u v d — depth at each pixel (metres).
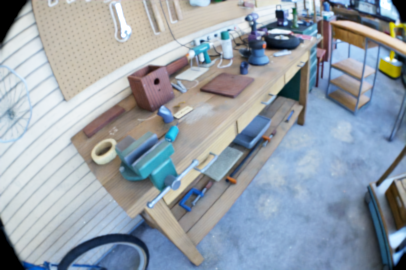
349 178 1.379
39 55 0.598
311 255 1.026
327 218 1.191
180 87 0.980
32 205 0.725
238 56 1.209
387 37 1.267
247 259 1.118
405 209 0.721
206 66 1.126
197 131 0.710
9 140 0.518
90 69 0.812
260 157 1.443
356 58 3.170
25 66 0.557
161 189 0.499
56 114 0.765
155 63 1.127
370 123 1.779
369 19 3.893
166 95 0.884
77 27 0.672
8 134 0.568
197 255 1.057
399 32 3.479
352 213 1.149
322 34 2.737
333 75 2.691
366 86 1.896
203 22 1.240
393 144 1.475
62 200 0.889
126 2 0.801
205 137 0.680
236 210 1.418
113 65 0.900
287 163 1.650
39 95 0.663
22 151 0.652
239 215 1.382
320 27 2.765
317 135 1.822
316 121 1.975
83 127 0.905
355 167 1.437
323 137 1.785
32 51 0.558
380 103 1.999
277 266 1.035
